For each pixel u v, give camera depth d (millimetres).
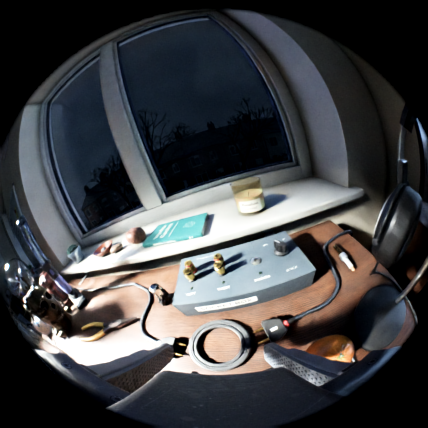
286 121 355
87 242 545
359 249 176
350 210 314
